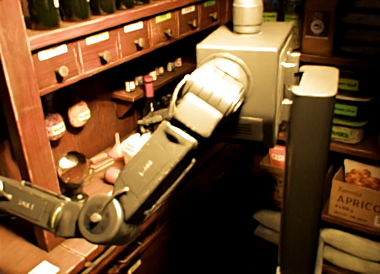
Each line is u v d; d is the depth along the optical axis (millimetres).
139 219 784
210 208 1951
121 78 1722
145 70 1851
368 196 1880
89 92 1579
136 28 1344
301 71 977
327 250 2145
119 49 1294
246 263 2345
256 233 2336
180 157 743
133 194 755
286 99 920
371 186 1894
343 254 2095
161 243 1570
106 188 1455
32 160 1049
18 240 1222
